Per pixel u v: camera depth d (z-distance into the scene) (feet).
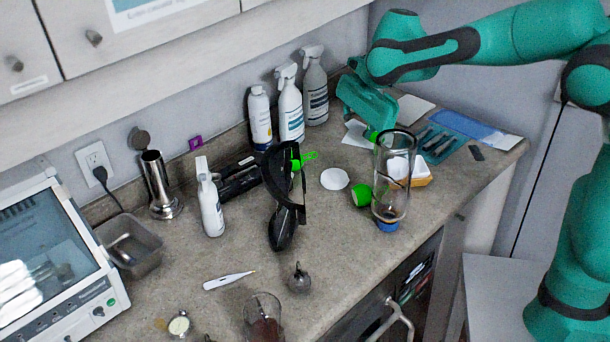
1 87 2.353
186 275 3.960
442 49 3.167
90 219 4.284
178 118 4.540
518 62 3.037
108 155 4.206
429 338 5.898
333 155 5.049
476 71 5.129
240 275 3.887
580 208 3.254
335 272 3.886
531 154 5.121
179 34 2.875
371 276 3.840
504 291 4.208
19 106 2.509
